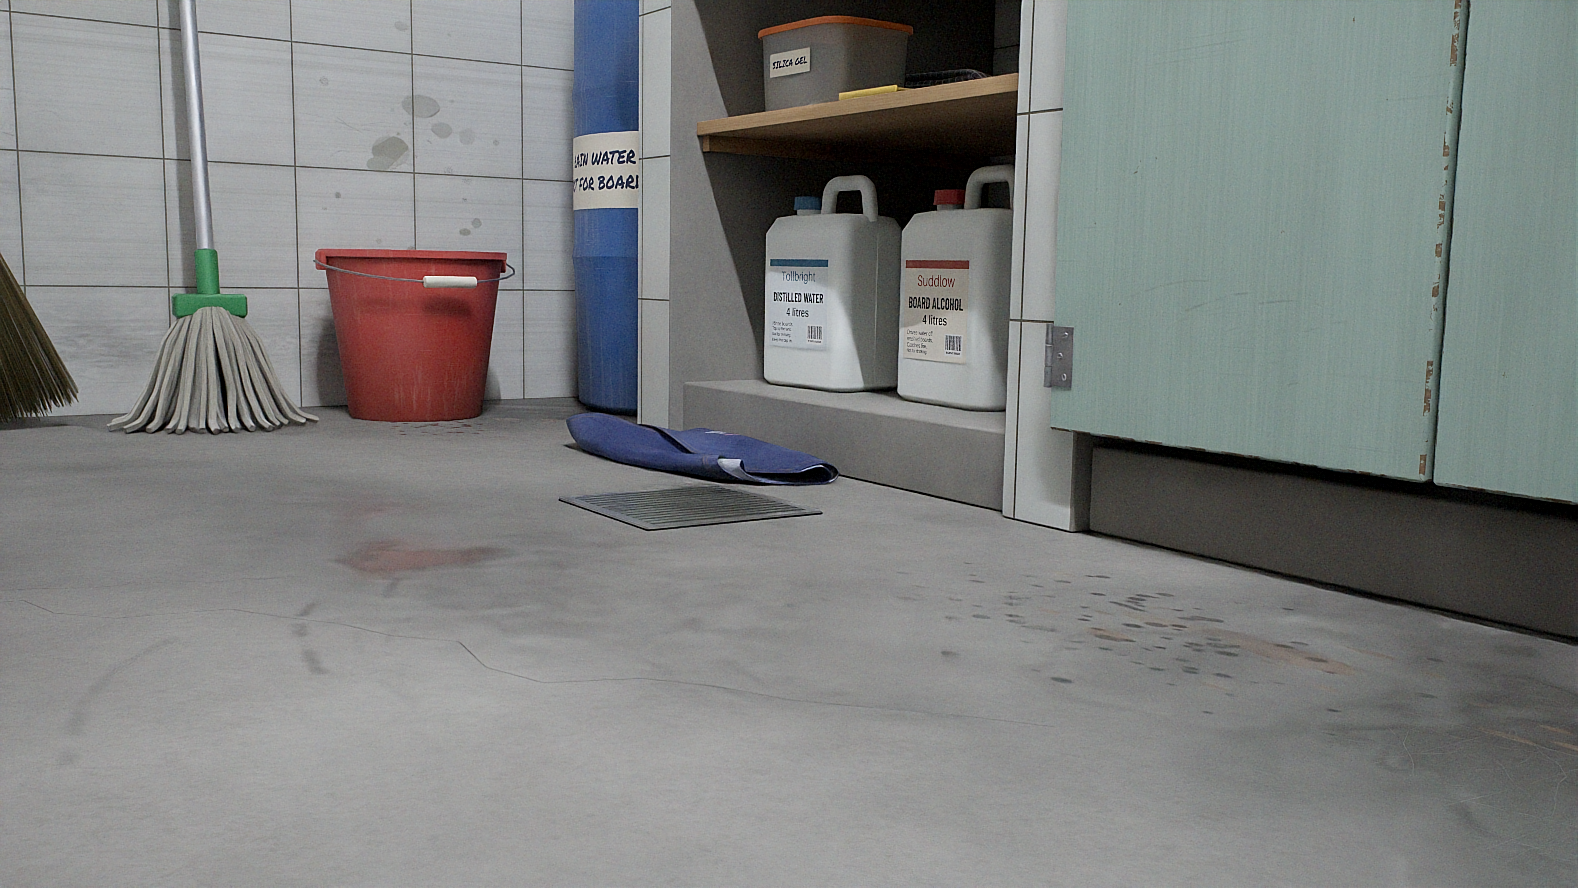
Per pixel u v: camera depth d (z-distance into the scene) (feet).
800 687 2.756
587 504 4.748
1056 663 2.959
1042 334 4.501
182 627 3.133
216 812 2.091
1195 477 4.101
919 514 4.742
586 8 7.590
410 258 7.012
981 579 3.754
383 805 2.126
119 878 1.867
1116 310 4.138
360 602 3.386
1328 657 3.048
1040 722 2.569
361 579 3.631
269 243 7.666
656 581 3.663
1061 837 2.048
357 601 3.395
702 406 6.453
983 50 7.375
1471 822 2.140
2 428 6.668
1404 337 3.383
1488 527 3.380
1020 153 4.542
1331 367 3.551
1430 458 3.372
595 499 4.853
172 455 5.856
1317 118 3.549
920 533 4.398
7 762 2.288
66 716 2.518
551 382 8.662
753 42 6.612
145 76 7.249
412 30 7.965
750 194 6.693
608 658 2.937
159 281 7.388
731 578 3.713
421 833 2.024
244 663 2.861
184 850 1.956
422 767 2.287
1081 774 2.307
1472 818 2.156
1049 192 4.442
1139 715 2.621
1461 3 3.238
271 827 2.038
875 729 2.512
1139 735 2.507
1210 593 3.639
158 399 6.689
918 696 2.712
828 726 2.524
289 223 7.712
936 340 5.574
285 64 7.613
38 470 5.387
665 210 6.511
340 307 7.195
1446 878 1.938
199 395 6.684
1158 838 2.052
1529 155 3.116
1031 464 4.573
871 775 2.284
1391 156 3.388
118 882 1.855
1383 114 3.400
